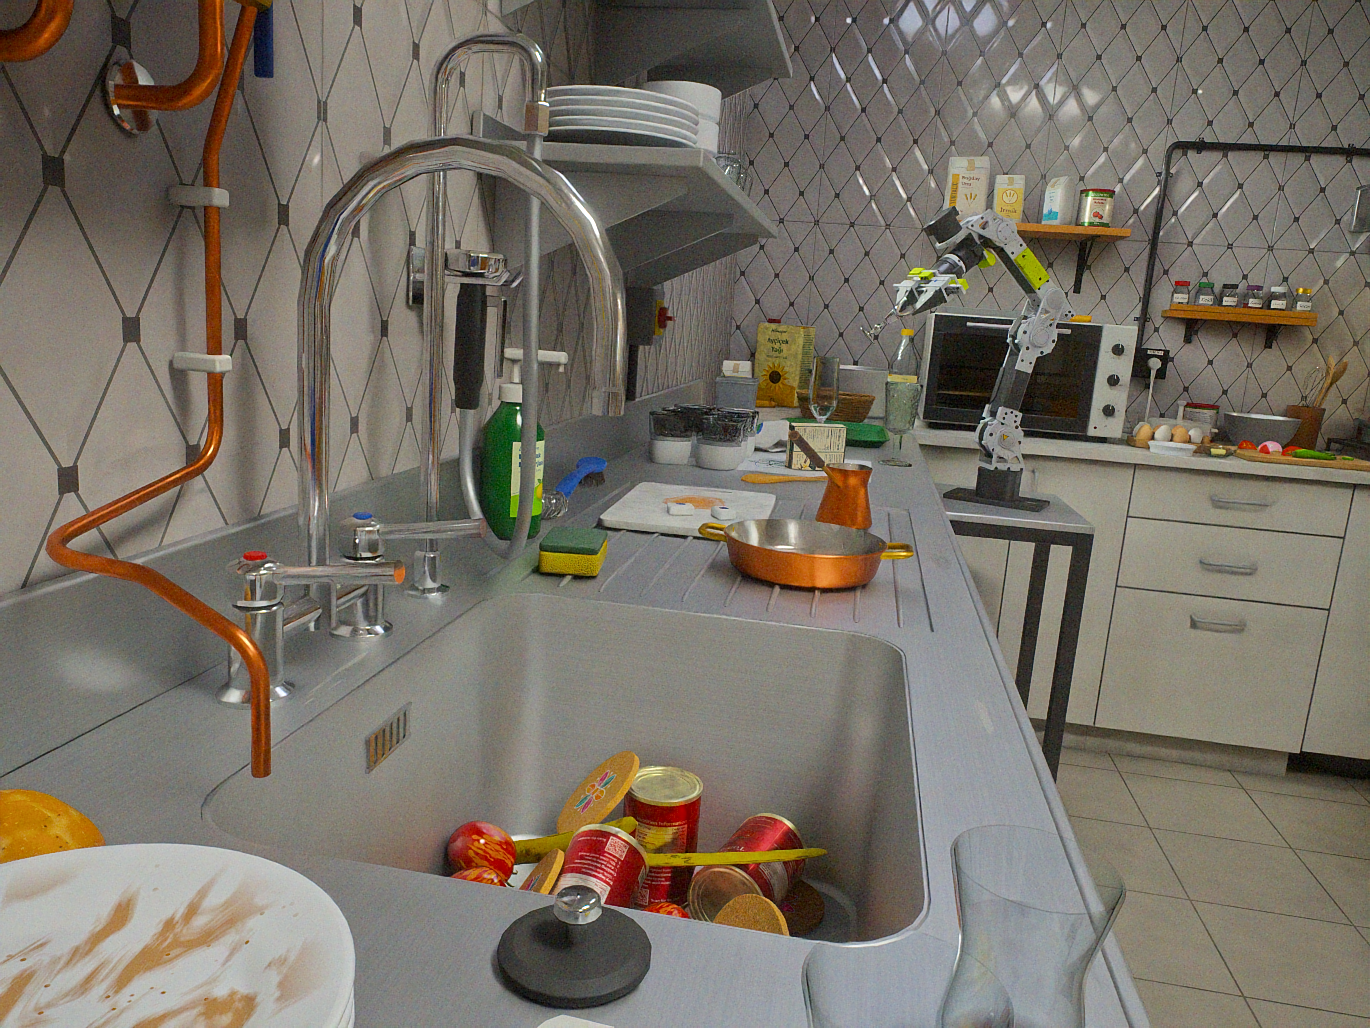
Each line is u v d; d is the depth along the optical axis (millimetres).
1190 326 3201
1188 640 2809
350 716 718
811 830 981
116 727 639
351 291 922
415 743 829
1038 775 669
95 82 602
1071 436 3044
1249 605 2763
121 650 651
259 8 646
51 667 595
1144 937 2060
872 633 949
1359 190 3030
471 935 457
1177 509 2752
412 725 821
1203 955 2013
